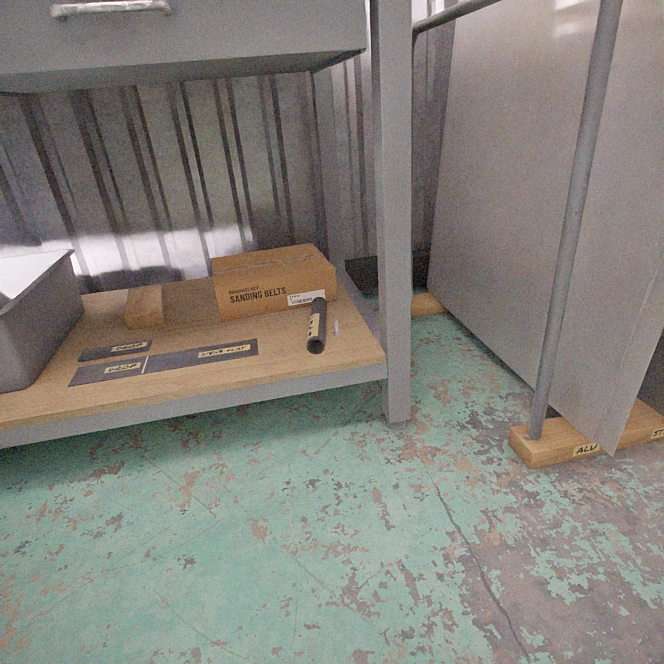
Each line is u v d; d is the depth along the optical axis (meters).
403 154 0.723
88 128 1.292
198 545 0.773
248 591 0.692
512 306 1.070
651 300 0.710
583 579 0.668
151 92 1.265
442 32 1.347
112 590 0.711
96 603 0.694
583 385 0.861
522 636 0.606
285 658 0.605
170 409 0.857
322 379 0.897
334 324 0.986
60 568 0.754
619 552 0.702
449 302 1.403
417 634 0.618
